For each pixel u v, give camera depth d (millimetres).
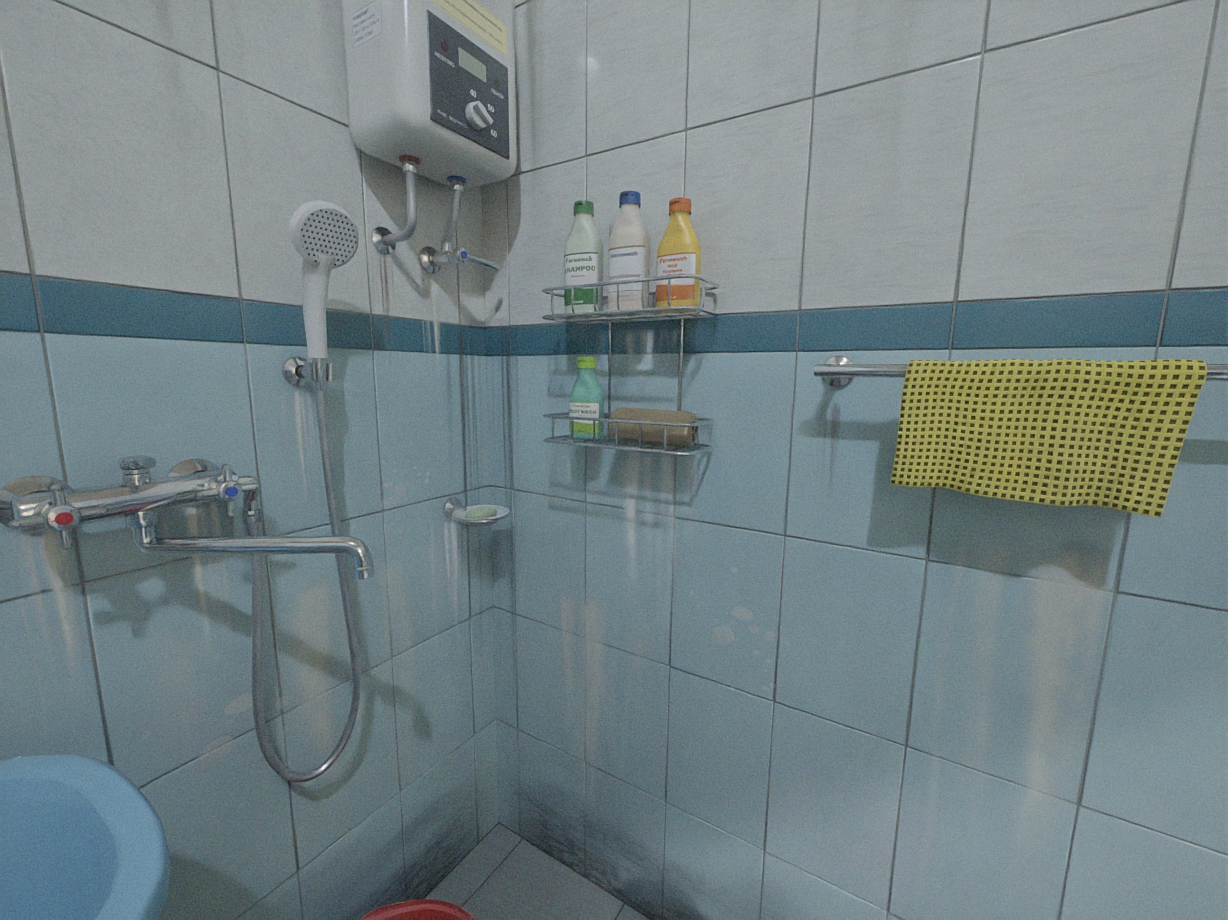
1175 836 635
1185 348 578
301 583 851
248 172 734
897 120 693
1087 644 657
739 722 933
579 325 1008
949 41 653
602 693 1097
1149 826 647
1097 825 675
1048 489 582
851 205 734
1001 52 628
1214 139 547
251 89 728
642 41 867
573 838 1200
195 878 759
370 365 920
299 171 791
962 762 749
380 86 761
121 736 671
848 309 753
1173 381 523
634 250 830
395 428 974
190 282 689
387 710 1017
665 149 870
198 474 663
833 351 773
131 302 641
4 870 467
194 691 736
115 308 629
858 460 772
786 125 766
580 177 964
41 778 469
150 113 640
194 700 737
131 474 608
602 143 931
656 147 878
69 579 616
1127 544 624
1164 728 627
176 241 673
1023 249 640
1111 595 638
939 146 672
